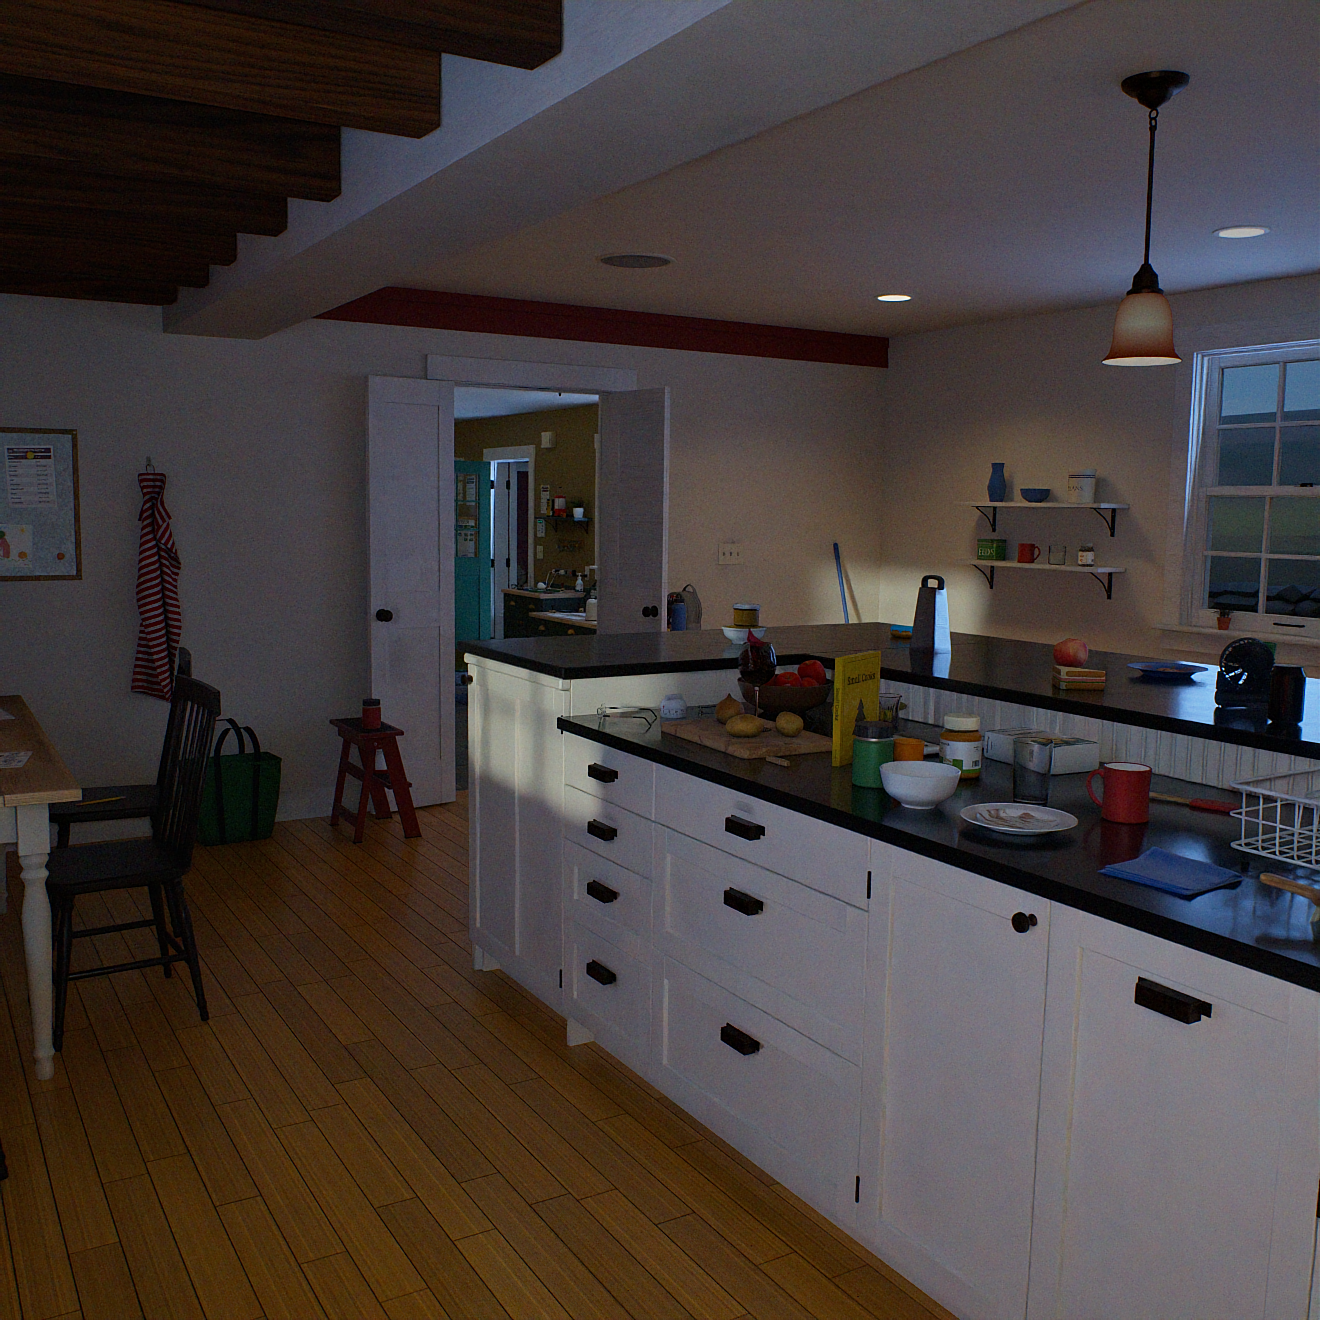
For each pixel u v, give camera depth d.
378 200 3.009
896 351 7.326
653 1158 2.872
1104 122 3.205
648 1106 3.122
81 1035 3.473
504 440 11.989
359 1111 3.071
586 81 2.116
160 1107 3.070
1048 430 6.398
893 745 2.550
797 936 2.531
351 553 5.898
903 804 2.383
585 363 6.407
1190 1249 1.772
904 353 7.270
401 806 5.554
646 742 2.989
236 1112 3.053
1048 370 6.378
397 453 5.861
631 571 6.439
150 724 5.522
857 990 2.361
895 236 4.615
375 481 5.791
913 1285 2.407
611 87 2.129
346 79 2.540
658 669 3.454
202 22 2.388
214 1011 3.657
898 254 4.943
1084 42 2.655
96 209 3.415
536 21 2.144
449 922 4.474
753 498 7.020
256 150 3.115
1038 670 3.388
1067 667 3.091
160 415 5.406
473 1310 2.314
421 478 5.955
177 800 3.728
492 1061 3.362
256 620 5.708
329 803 5.956
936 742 2.907
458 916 4.541
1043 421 6.423
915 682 3.300
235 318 4.914
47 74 2.327
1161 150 3.442
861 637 4.185
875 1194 2.343
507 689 3.643
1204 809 2.387
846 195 4.018
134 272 4.429
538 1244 2.528
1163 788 2.565
